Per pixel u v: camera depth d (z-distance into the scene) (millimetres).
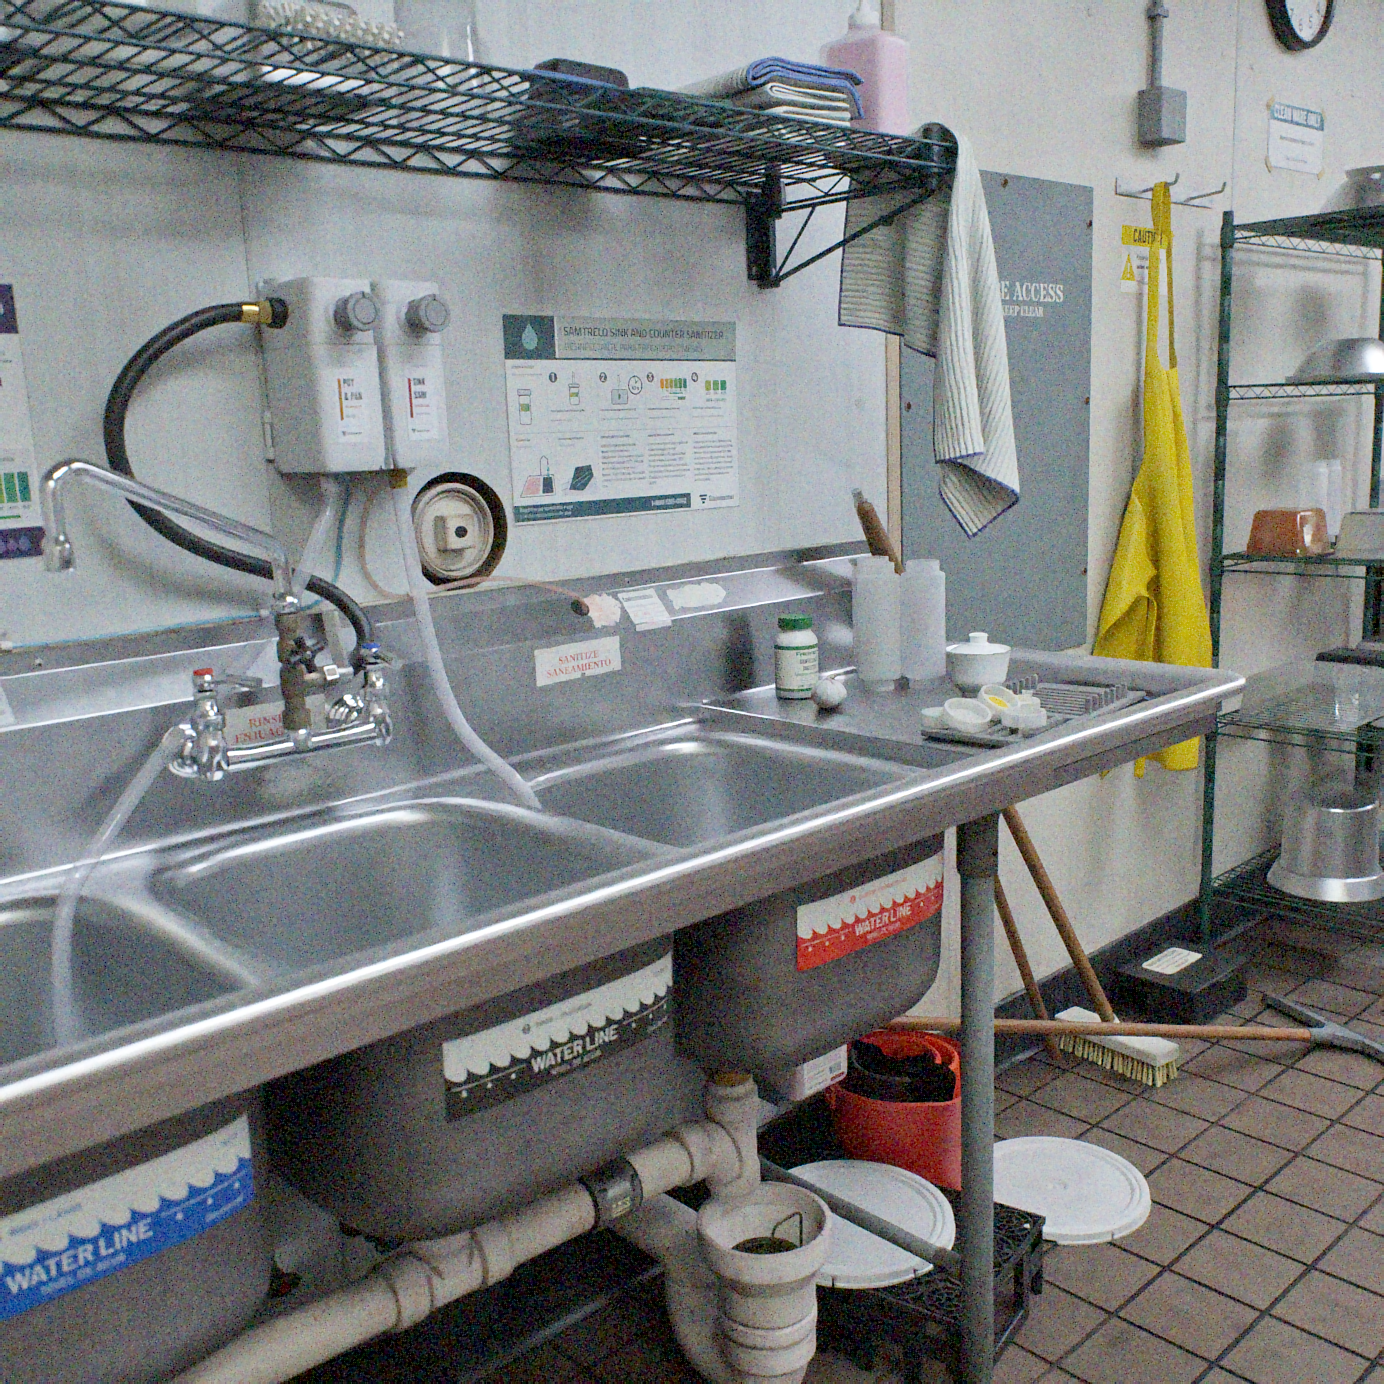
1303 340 3416
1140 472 2866
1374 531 2940
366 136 1645
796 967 1483
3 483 1425
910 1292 1923
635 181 1941
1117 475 2898
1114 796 3040
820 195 2052
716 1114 1765
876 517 2211
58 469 1226
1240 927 3504
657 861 1182
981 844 1660
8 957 1376
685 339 2036
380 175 1675
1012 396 2599
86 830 1474
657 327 1997
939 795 1418
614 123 1643
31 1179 943
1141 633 2958
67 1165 958
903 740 1799
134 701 1500
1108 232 2770
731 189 2066
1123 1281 2123
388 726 1618
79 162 1441
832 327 2251
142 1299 1012
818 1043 1525
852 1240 2018
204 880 1506
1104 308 2792
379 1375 1522
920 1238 1867
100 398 1482
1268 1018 3005
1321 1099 2649
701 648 2063
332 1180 1226
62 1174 957
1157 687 1976
